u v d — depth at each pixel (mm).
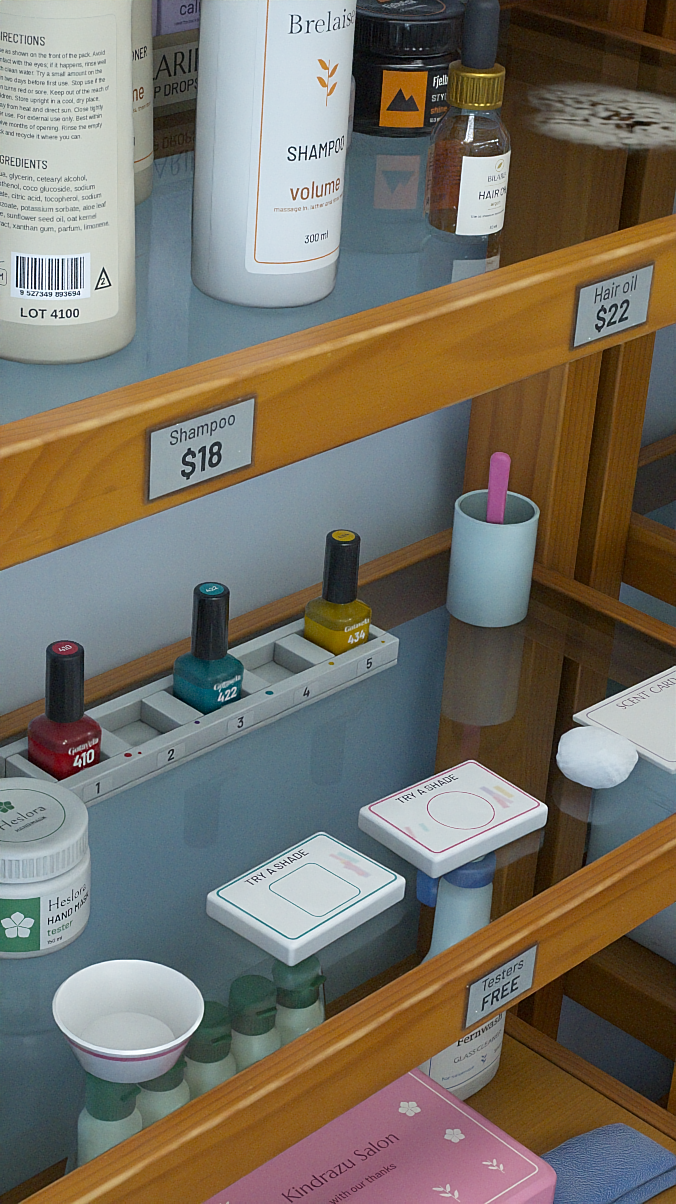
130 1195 983
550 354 973
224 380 833
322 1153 1358
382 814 1210
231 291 895
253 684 1311
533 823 1224
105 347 839
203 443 833
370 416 901
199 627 1272
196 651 1279
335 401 882
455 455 1586
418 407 921
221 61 857
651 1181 1495
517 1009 1708
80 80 789
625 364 1485
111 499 812
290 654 1349
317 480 1487
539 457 1478
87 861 1109
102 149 805
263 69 851
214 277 897
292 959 1109
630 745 1273
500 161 966
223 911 1132
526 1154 1368
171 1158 995
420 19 1082
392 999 1093
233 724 1284
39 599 1342
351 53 871
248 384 842
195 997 1046
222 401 835
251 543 1463
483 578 1409
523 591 1423
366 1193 1330
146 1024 1060
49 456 782
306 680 1319
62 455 786
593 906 1188
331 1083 1067
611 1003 1720
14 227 810
